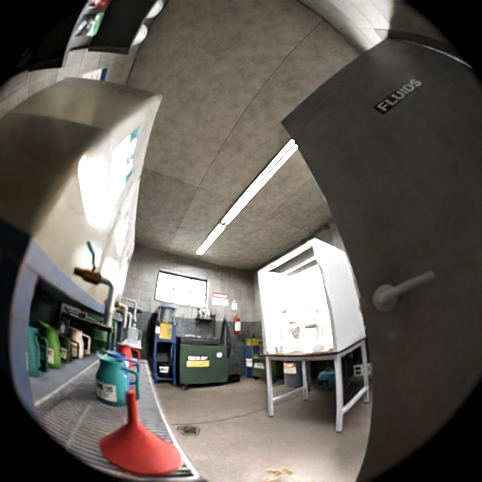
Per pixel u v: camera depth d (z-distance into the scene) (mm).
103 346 1168
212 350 2567
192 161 1864
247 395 1723
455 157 164
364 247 369
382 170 369
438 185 218
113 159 388
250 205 2542
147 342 2450
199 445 514
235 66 1031
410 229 275
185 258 3865
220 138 1650
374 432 103
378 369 214
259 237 3283
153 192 2206
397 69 290
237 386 2171
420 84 215
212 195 2341
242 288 4291
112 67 604
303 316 1348
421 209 257
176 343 2558
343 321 1093
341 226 445
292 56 928
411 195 285
